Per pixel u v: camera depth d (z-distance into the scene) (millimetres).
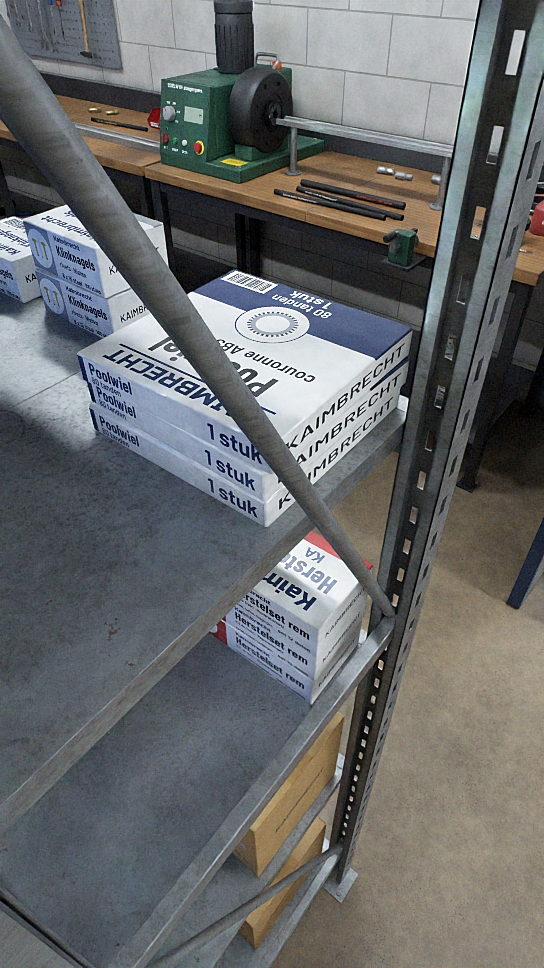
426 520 572
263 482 403
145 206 2693
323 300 523
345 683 654
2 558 414
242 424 276
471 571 2099
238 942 1266
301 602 646
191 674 766
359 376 442
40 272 637
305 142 2631
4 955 270
